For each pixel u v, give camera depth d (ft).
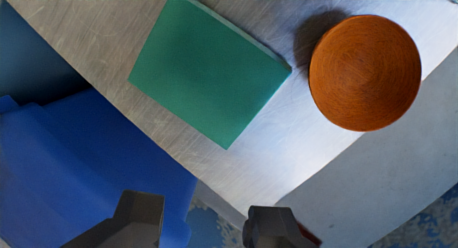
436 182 3.812
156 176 2.026
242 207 1.281
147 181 1.919
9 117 1.434
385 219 4.273
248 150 1.162
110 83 1.181
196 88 1.000
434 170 3.749
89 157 1.664
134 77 1.048
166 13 0.900
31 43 1.736
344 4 0.870
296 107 1.050
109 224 0.235
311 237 4.527
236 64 0.920
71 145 1.634
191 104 1.035
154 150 2.263
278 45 0.978
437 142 3.580
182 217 1.880
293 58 0.984
